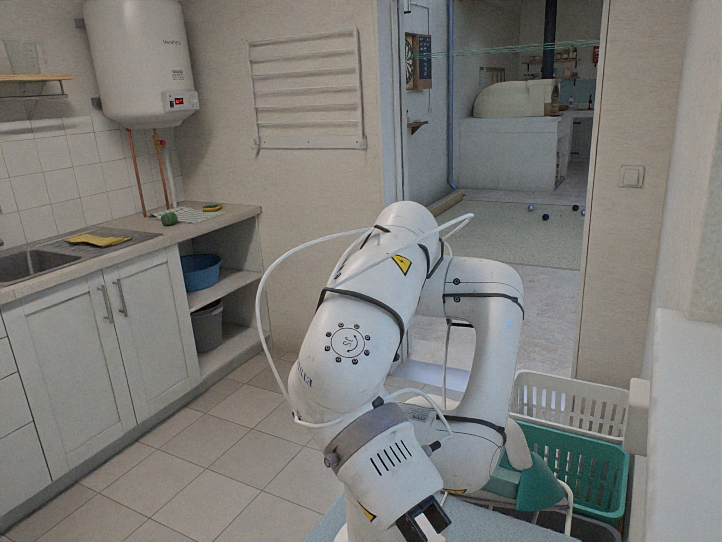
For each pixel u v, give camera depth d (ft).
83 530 6.337
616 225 6.810
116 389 7.358
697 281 1.876
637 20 6.017
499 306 1.913
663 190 6.428
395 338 1.421
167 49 7.949
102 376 7.167
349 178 8.517
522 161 23.604
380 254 1.573
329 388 1.318
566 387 6.459
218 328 9.813
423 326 11.184
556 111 24.777
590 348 7.485
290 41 8.251
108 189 8.965
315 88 8.173
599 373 7.536
